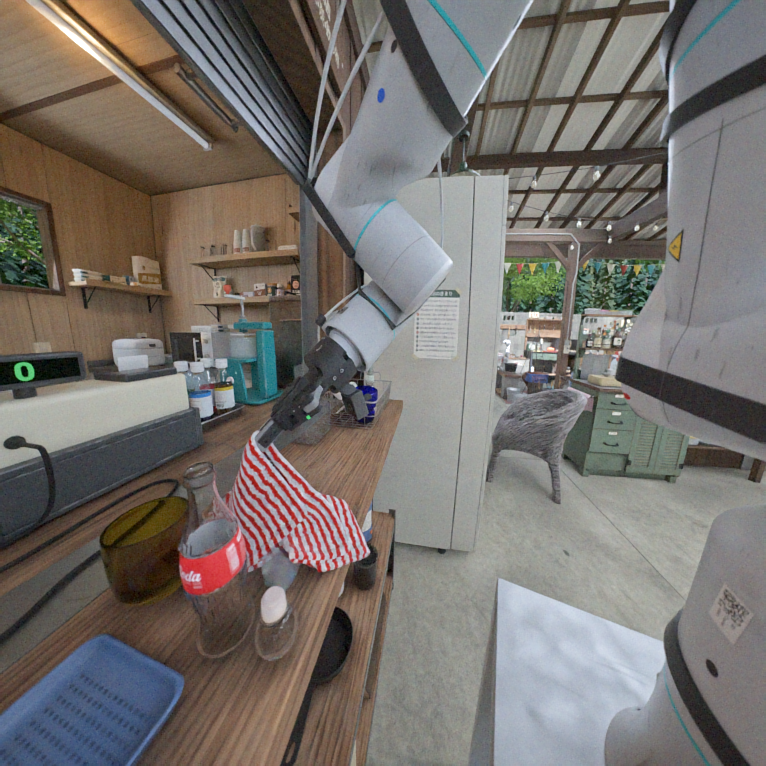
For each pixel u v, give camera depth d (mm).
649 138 2461
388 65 195
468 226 993
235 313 2094
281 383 1206
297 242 1894
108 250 1799
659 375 167
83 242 1649
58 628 208
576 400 1623
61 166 1508
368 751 633
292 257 1755
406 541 1289
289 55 623
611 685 243
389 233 289
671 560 1208
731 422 131
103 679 175
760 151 110
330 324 350
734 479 1916
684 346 153
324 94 739
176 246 2098
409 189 1010
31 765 134
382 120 217
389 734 666
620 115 2288
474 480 1165
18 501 297
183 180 1870
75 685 170
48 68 999
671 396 161
